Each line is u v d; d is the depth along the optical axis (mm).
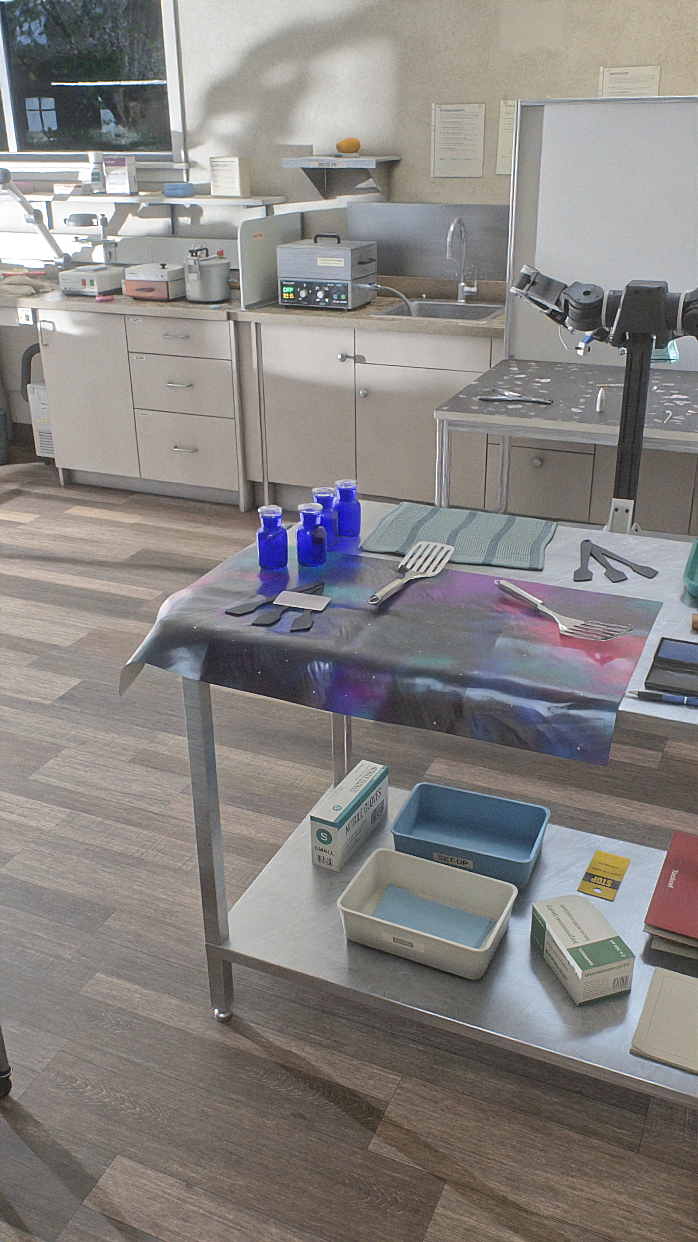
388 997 1950
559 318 3129
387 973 2005
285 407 4717
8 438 6111
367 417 4576
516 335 4081
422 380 4411
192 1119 1954
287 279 4588
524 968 2013
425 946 1994
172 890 2536
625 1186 1823
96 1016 2182
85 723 3246
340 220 4884
